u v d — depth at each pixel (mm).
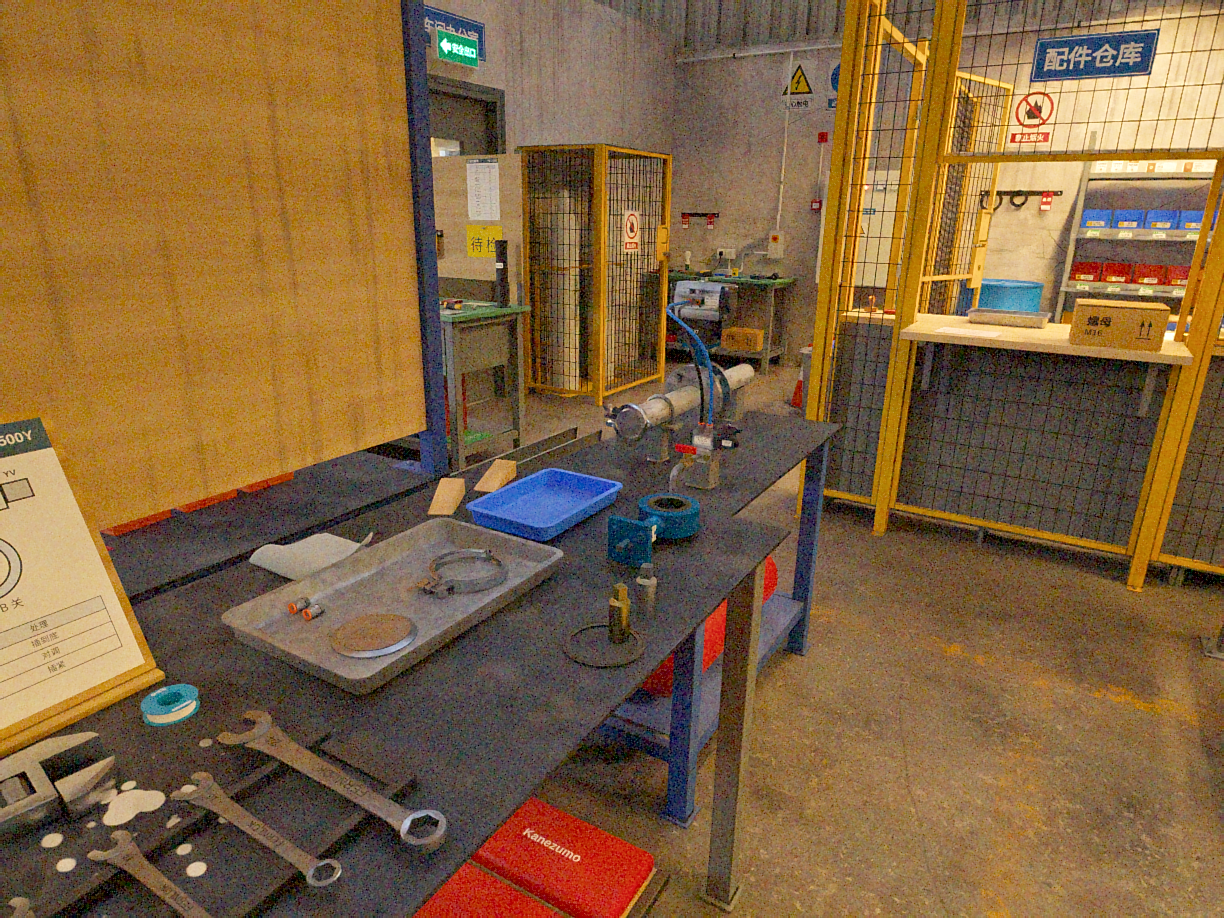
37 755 716
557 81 5538
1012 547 3229
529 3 5139
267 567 1136
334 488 1483
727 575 1153
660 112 6855
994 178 4564
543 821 1554
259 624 984
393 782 705
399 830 645
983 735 2047
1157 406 2787
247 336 1159
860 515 3548
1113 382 2839
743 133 6754
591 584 1118
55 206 916
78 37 906
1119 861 1650
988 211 4596
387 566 1154
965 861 1644
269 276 1173
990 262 6014
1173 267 5257
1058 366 2918
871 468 3398
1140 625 2620
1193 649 2478
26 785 684
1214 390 2688
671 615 1035
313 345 1263
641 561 1176
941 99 2805
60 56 894
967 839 1702
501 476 1516
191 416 1106
